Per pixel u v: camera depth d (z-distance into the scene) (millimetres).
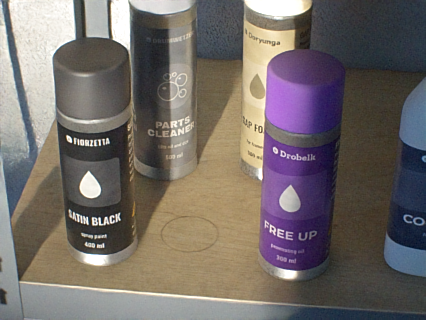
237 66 1245
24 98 1338
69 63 835
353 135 1121
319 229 894
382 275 927
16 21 1276
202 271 929
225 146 1099
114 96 844
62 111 855
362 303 895
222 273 928
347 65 1264
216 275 925
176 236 971
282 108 828
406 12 1216
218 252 952
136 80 996
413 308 890
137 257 944
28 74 1317
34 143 1376
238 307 902
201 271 929
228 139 1111
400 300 899
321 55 851
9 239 883
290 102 821
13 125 1364
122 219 915
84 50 853
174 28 954
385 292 908
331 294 905
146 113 1007
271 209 889
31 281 913
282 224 888
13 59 1307
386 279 922
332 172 870
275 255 911
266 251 918
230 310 904
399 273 929
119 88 845
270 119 846
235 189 1035
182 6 946
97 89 832
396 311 888
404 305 893
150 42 961
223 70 1236
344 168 1068
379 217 999
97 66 831
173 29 954
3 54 1304
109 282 915
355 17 1227
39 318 935
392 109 1167
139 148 1039
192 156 1050
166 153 1028
